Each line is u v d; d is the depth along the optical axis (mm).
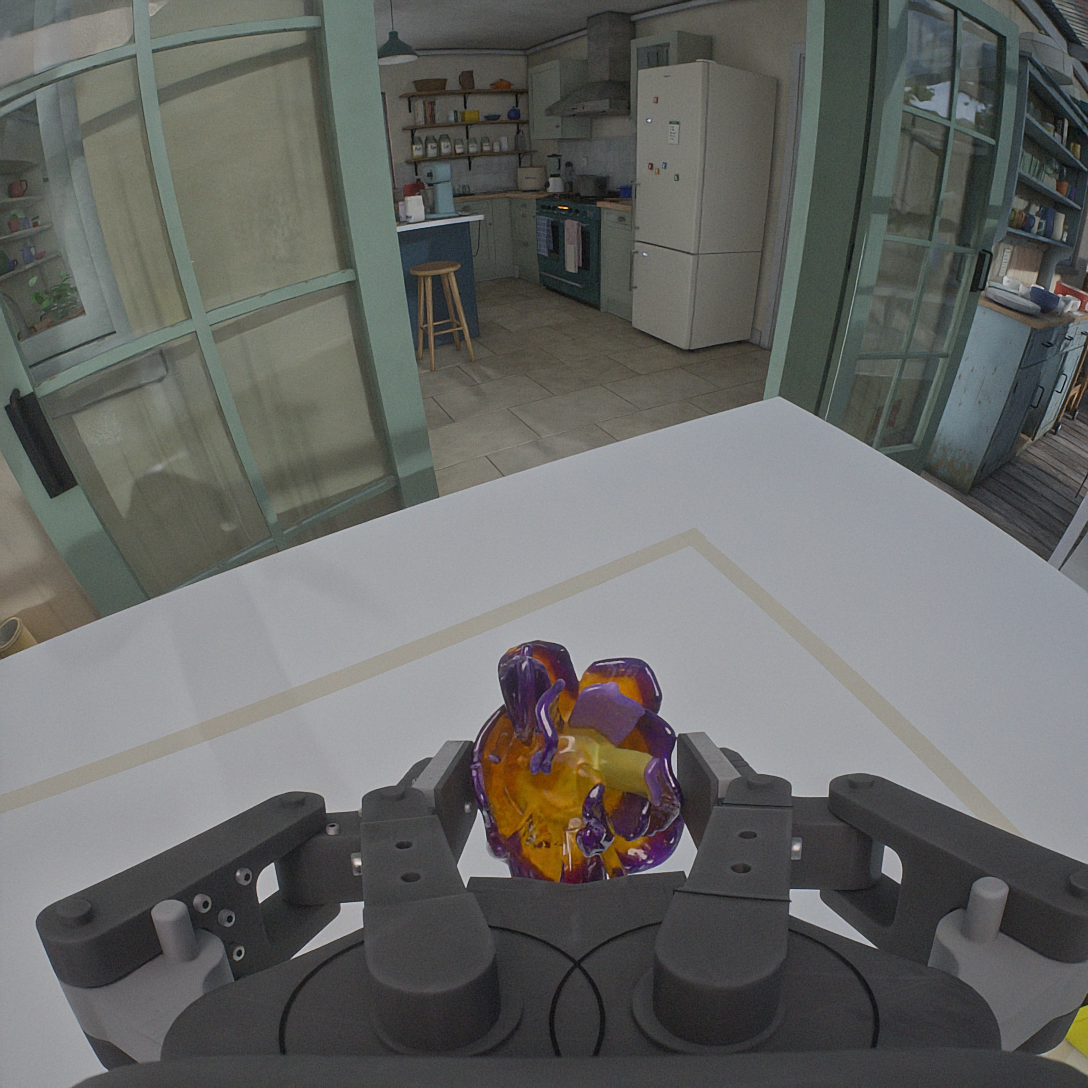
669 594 553
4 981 207
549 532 637
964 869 53
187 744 415
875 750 397
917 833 64
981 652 464
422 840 68
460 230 3282
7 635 763
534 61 4377
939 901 56
